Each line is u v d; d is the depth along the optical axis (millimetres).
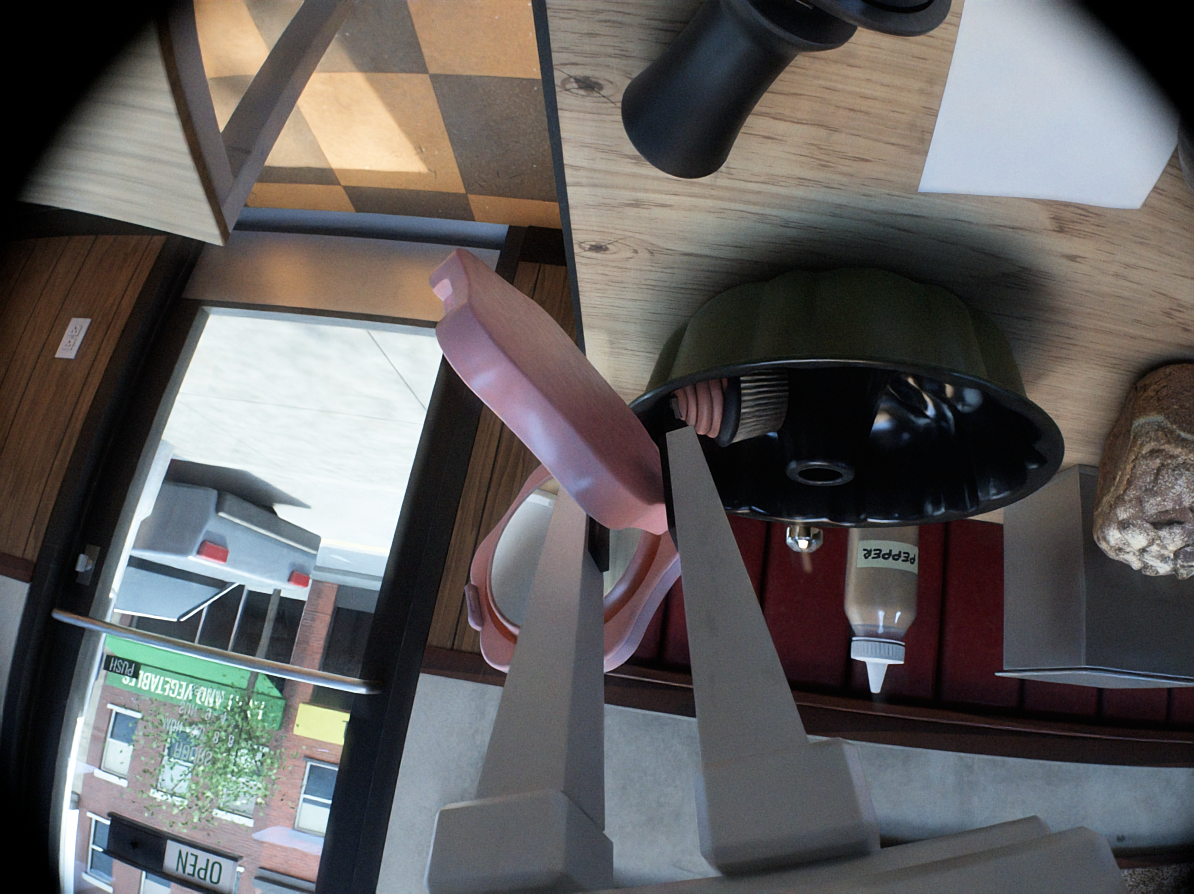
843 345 248
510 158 1169
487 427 1222
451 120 1090
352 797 1081
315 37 562
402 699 1078
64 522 1171
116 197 461
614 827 1016
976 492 365
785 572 1027
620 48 200
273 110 531
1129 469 312
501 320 112
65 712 1114
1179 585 428
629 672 970
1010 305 295
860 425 334
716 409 332
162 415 1321
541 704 87
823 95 205
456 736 1058
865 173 236
